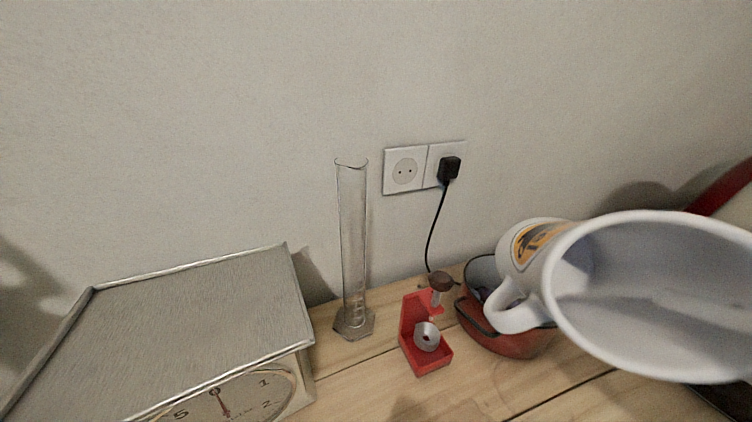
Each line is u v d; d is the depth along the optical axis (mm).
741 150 883
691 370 145
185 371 225
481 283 562
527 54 425
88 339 252
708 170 893
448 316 509
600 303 211
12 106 263
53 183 297
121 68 267
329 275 523
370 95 362
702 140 776
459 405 384
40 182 294
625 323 183
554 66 458
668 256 172
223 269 325
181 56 275
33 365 230
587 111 550
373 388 397
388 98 374
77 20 248
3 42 245
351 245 357
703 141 781
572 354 459
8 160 279
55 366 235
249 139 334
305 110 340
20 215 304
